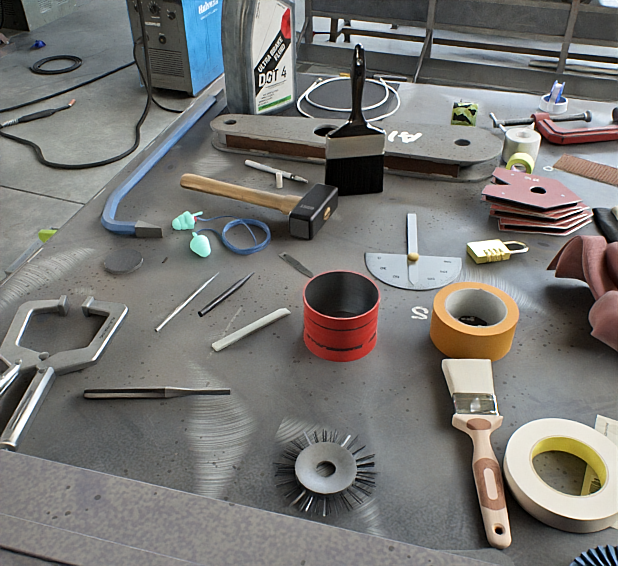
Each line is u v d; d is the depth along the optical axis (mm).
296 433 774
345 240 1081
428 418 788
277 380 840
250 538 475
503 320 847
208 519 487
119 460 748
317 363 863
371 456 747
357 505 698
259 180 1239
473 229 1101
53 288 994
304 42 4289
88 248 1074
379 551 466
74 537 474
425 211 1147
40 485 512
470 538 667
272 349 884
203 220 1125
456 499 702
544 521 676
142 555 463
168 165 1291
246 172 1264
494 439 763
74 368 844
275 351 881
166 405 810
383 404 806
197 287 991
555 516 664
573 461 737
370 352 877
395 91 1539
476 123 1417
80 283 1003
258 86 1382
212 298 970
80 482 514
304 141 1264
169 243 1082
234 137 1310
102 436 775
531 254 1044
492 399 787
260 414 797
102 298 974
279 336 904
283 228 1112
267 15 1310
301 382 837
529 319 924
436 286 981
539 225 1079
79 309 955
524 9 3705
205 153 1328
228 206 1169
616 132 1326
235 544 472
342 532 478
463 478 722
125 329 920
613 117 1417
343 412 798
